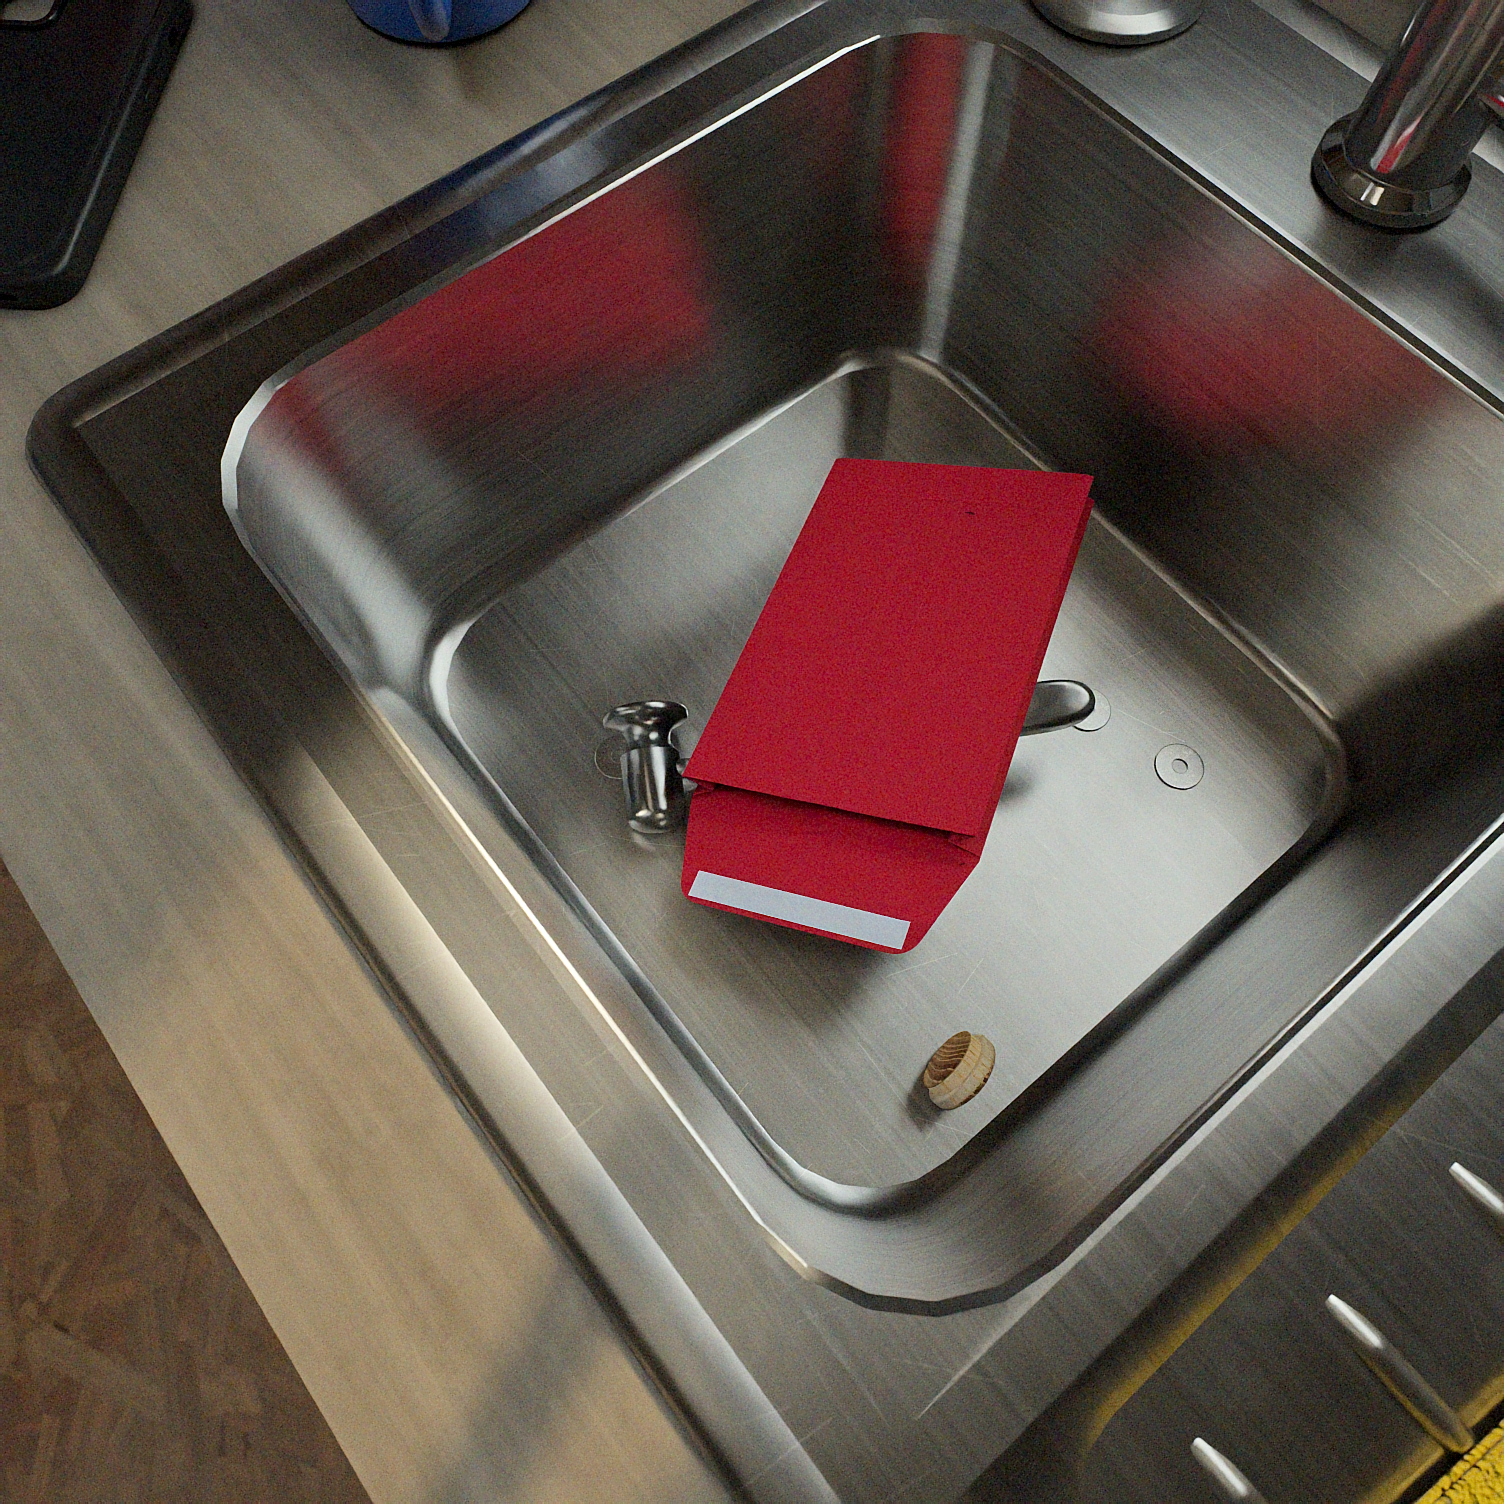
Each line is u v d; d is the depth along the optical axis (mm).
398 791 295
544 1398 244
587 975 298
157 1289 1049
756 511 507
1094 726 465
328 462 382
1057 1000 424
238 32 410
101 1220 1072
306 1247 256
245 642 312
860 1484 236
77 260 360
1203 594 485
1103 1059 391
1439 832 324
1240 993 331
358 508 405
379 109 394
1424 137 342
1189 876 441
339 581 402
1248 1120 262
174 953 282
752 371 502
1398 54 335
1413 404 361
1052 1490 238
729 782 412
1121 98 390
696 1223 255
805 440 522
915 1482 236
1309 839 446
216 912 286
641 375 456
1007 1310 248
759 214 435
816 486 512
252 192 380
